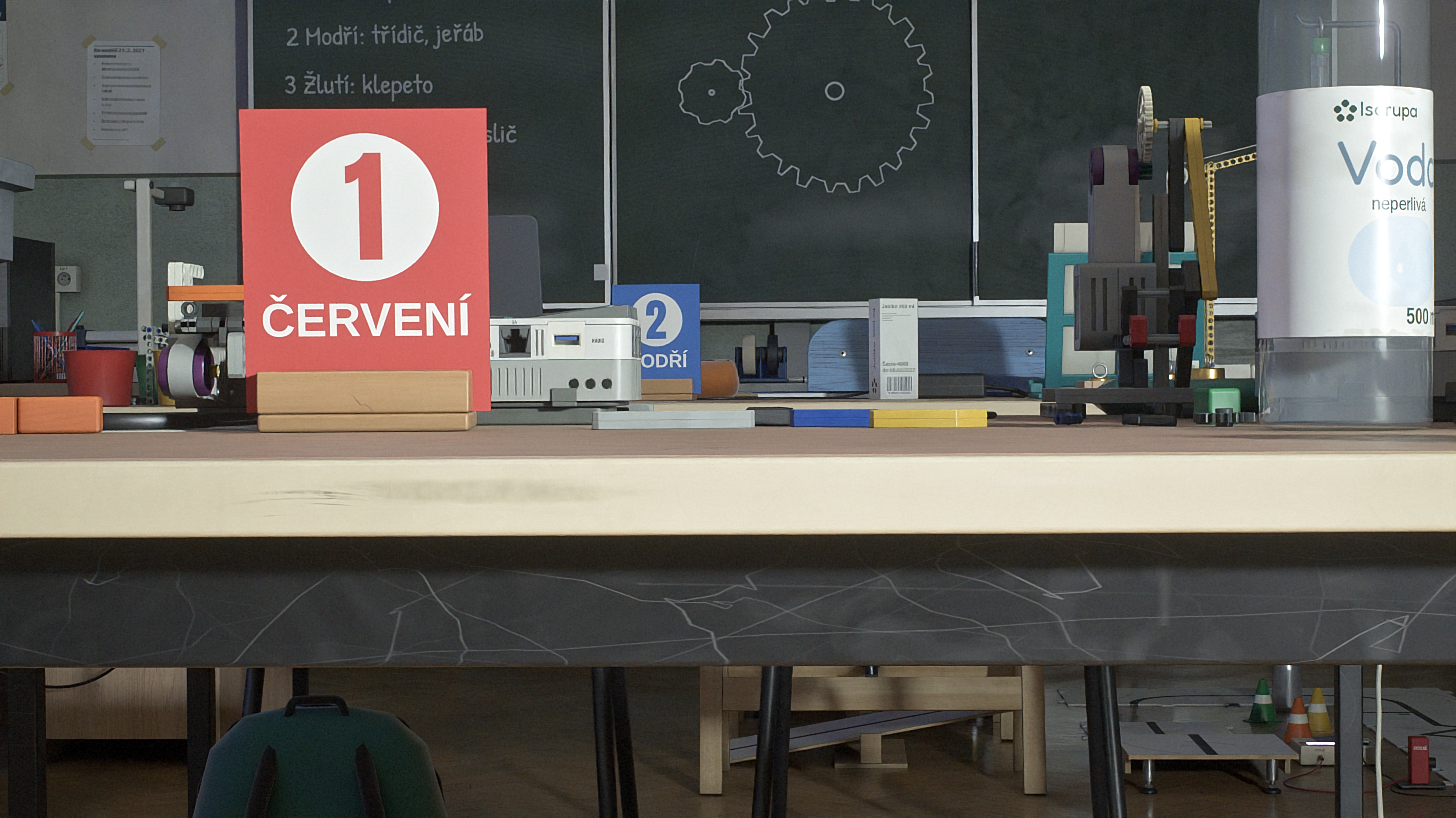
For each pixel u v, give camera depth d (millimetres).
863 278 6996
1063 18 6935
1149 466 684
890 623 723
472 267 1085
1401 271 949
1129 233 1334
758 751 3101
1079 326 1337
